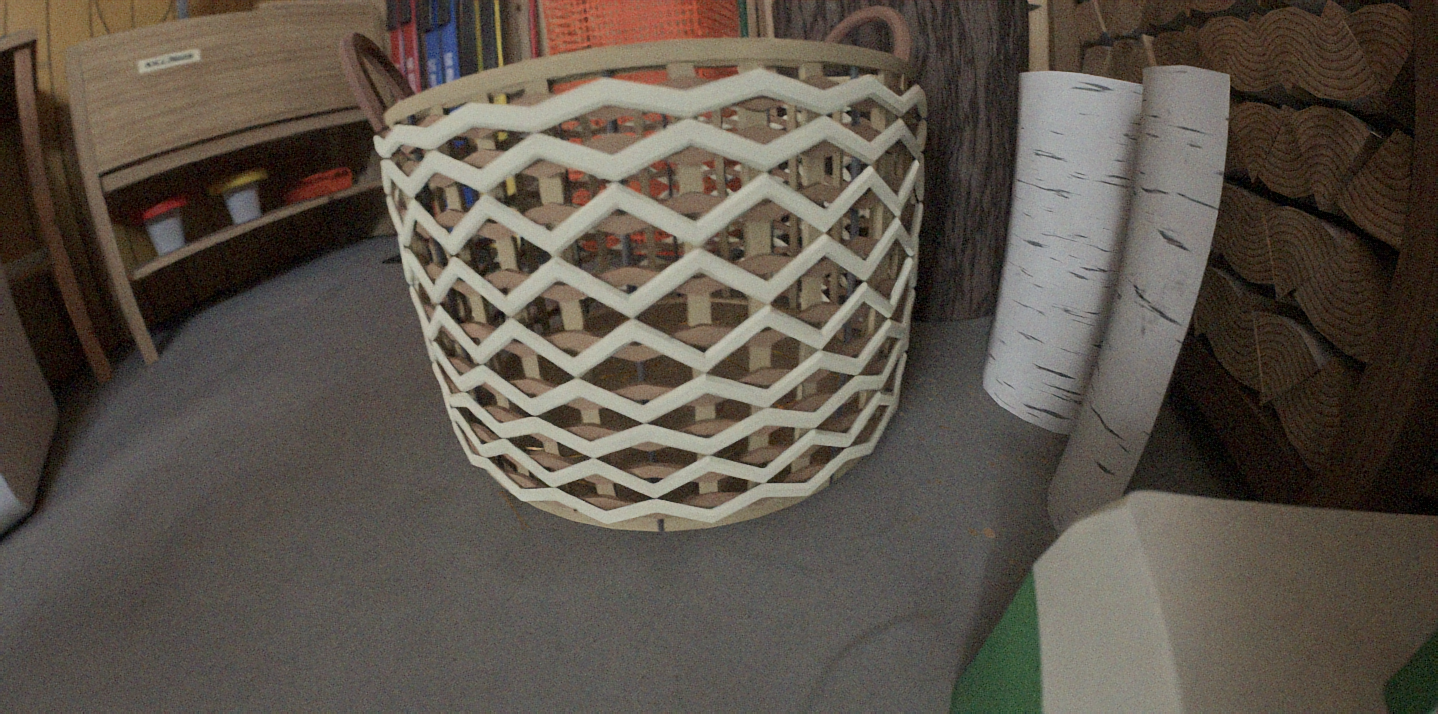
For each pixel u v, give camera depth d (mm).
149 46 595
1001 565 256
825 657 230
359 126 1404
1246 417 209
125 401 614
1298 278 153
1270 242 183
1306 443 141
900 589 259
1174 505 97
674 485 291
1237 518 83
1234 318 235
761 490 300
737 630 254
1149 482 277
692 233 220
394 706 215
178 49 662
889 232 264
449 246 253
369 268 1164
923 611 242
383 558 316
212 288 1251
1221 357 252
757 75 191
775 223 586
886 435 391
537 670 239
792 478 312
